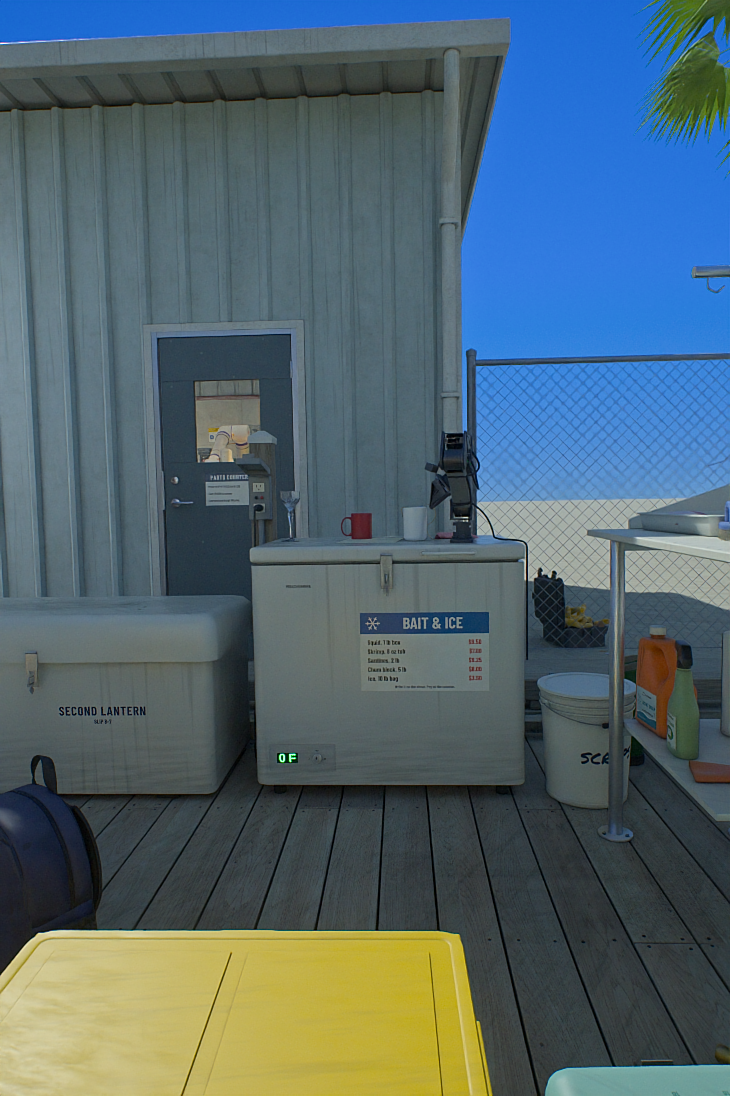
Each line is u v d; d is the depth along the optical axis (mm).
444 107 3876
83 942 1035
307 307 4345
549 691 2319
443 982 936
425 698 2357
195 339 4395
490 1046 1308
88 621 2370
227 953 1000
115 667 2380
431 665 2347
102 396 4473
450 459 2243
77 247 4413
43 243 4421
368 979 941
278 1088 769
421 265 4319
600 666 4207
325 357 4387
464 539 2399
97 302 4432
